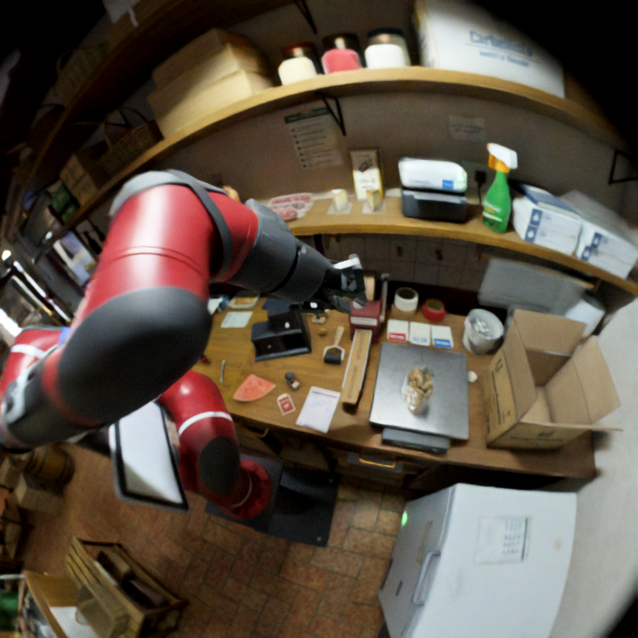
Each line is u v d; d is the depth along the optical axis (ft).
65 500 6.262
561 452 1.339
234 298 4.108
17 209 3.499
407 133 1.367
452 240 2.094
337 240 2.289
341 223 1.821
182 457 1.454
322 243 2.292
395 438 2.008
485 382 1.984
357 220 1.793
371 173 1.734
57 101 1.109
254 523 2.213
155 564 4.461
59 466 6.246
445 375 2.090
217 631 3.251
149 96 1.038
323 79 0.759
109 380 0.369
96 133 1.834
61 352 0.344
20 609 1.603
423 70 0.486
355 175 1.818
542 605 0.653
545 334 1.341
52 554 4.974
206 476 1.504
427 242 2.277
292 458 4.973
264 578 3.885
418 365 2.248
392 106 1.183
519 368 1.308
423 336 2.676
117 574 4.128
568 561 0.755
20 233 5.306
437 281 2.645
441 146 1.321
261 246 0.671
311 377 2.845
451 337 2.543
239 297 4.106
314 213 2.099
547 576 0.817
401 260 2.645
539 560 0.972
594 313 1.074
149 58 0.775
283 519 4.521
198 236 0.478
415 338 2.696
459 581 1.266
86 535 5.267
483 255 1.481
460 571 1.320
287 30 0.691
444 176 1.178
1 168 1.676
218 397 1.864
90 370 0.350
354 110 1.354
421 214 1.544
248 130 1.817
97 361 0.345
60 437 0.526
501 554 1.227
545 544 1.028
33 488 5.157
